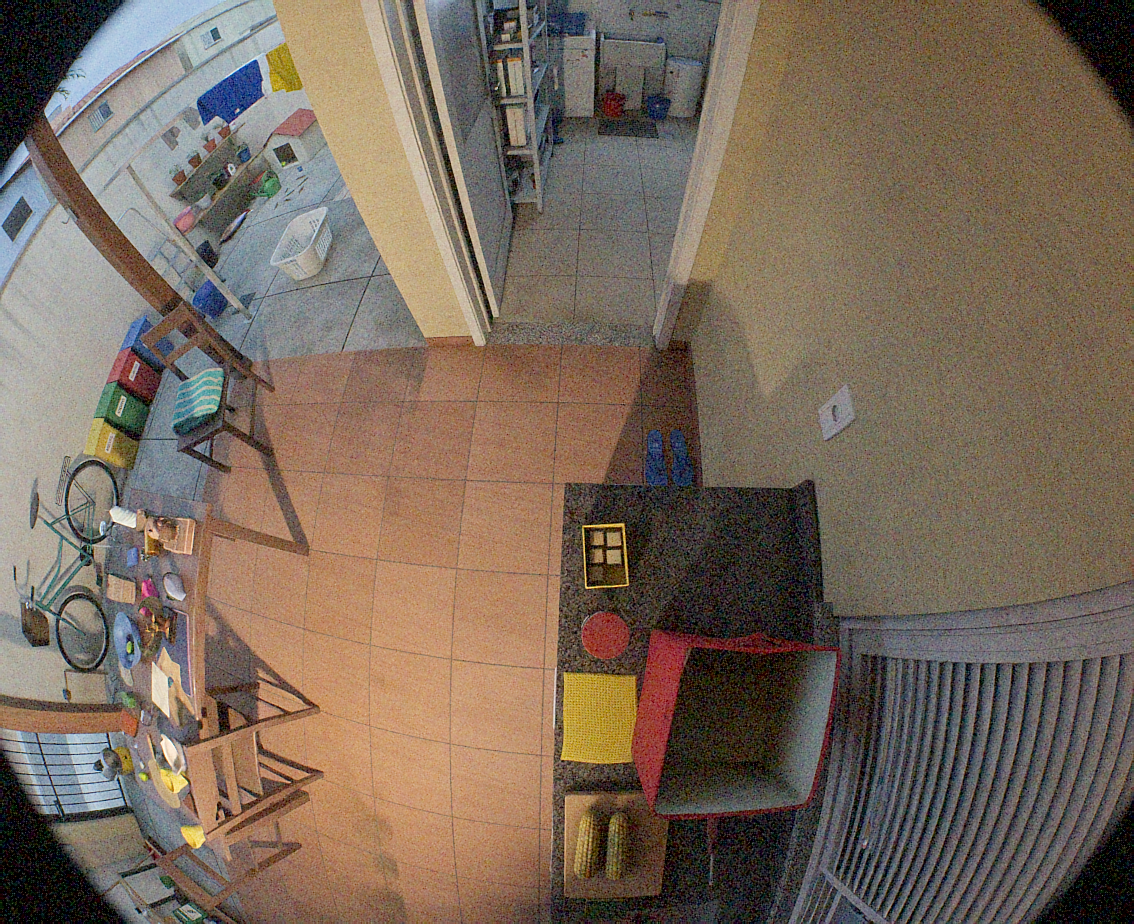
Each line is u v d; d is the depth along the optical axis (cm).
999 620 28.5
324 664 150.8
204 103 74.4
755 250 108.2
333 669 150.3
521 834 126.5
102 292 133.3
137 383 181.0
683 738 65.0
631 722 70.5
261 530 171.5
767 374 106.5
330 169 290.8
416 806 129.1
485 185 163.2
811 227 73.8
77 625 100.5
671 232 236.7
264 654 149.6
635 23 228.4
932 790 29.0
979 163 23.2
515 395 195.5
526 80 148.0
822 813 52.1
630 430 189.2
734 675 70.9
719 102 79.3
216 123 185.1
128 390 178.0
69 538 117.4
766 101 75.4
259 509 175.4
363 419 192.1
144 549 92.7
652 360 202.1
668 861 58.0
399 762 136.9
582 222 239.3
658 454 183.6
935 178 32.9
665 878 56.1
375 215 120.2
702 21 214.5
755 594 79.0
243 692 125.1
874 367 58.3
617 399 194.7
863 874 35.0
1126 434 10.8
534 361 201.9
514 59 138.2
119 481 179.1
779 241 91.2
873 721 50.4
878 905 22.8
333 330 212.9
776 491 86.5
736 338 131.0
